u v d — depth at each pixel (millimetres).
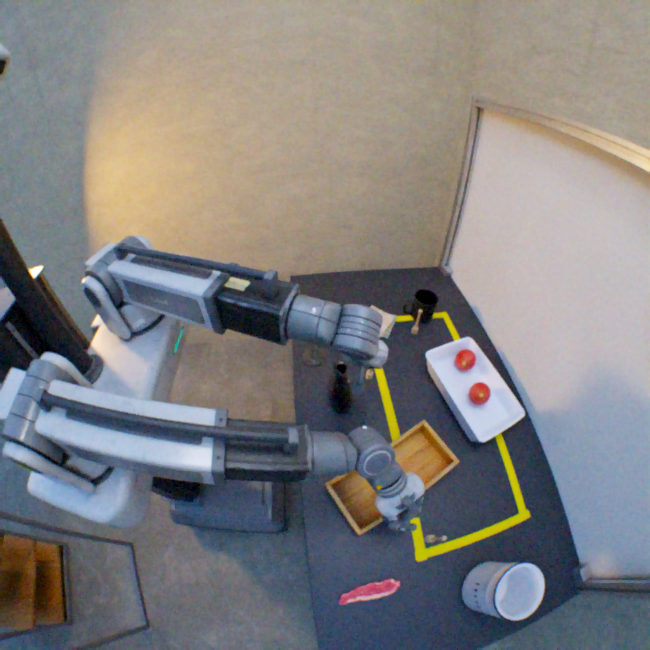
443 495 580
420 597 399
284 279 1641
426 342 936
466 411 734
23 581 456
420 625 345
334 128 1053
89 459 264
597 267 429
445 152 1150
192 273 413
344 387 707
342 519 559
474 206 922
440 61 805
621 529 270
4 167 714
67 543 826
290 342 1953
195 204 1230
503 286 829
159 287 407
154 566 884
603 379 424
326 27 699
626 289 351
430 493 588
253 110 951
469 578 393
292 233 1430
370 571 461
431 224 1458
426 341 939
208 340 1945
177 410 313
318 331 385
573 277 514
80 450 238
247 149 1079
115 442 252
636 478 277
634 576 187
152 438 276
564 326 563
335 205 1339
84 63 561
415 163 1195
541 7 323
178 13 544
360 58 813
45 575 607
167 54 672
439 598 389
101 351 503
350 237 1484
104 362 482
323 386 828
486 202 841
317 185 1253
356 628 357
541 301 650
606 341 418
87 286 410
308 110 982
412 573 447
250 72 820
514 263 754
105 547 887
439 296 1103
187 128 951
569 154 423
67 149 822
